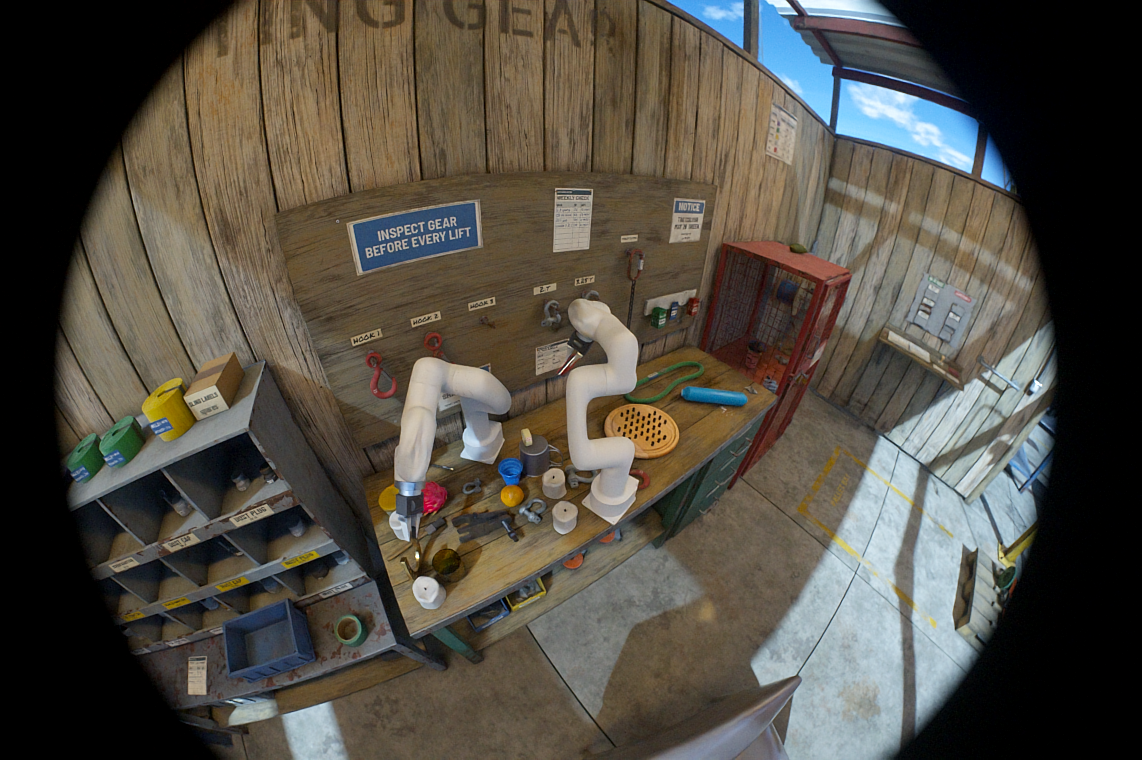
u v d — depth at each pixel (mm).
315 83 449
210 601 650
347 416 913
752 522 1849
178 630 538
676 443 1205
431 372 754
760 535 1766
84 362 327
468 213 823
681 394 1440
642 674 1199
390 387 957
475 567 838
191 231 444
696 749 517
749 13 867
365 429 972
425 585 723
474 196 806
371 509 966
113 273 331
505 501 977
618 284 1279
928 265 1585
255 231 552
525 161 854
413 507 725
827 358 2718
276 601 767
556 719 1040
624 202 1083
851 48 1107
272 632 701
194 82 266
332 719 884
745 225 1640
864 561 1469
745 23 919
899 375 2086
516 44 626
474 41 573
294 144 505
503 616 1248
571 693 1141
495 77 663
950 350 1596
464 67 608
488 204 840
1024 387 1002
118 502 344
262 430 564
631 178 1041
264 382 653
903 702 687
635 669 1222
